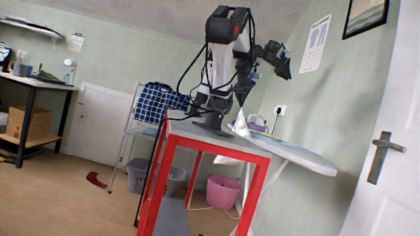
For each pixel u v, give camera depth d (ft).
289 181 4.782
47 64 7.682
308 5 6.306
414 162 1.782
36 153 6.806
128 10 7.435
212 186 7.284
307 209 3.855
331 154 3.653
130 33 7.860
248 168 4.675
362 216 2.178
